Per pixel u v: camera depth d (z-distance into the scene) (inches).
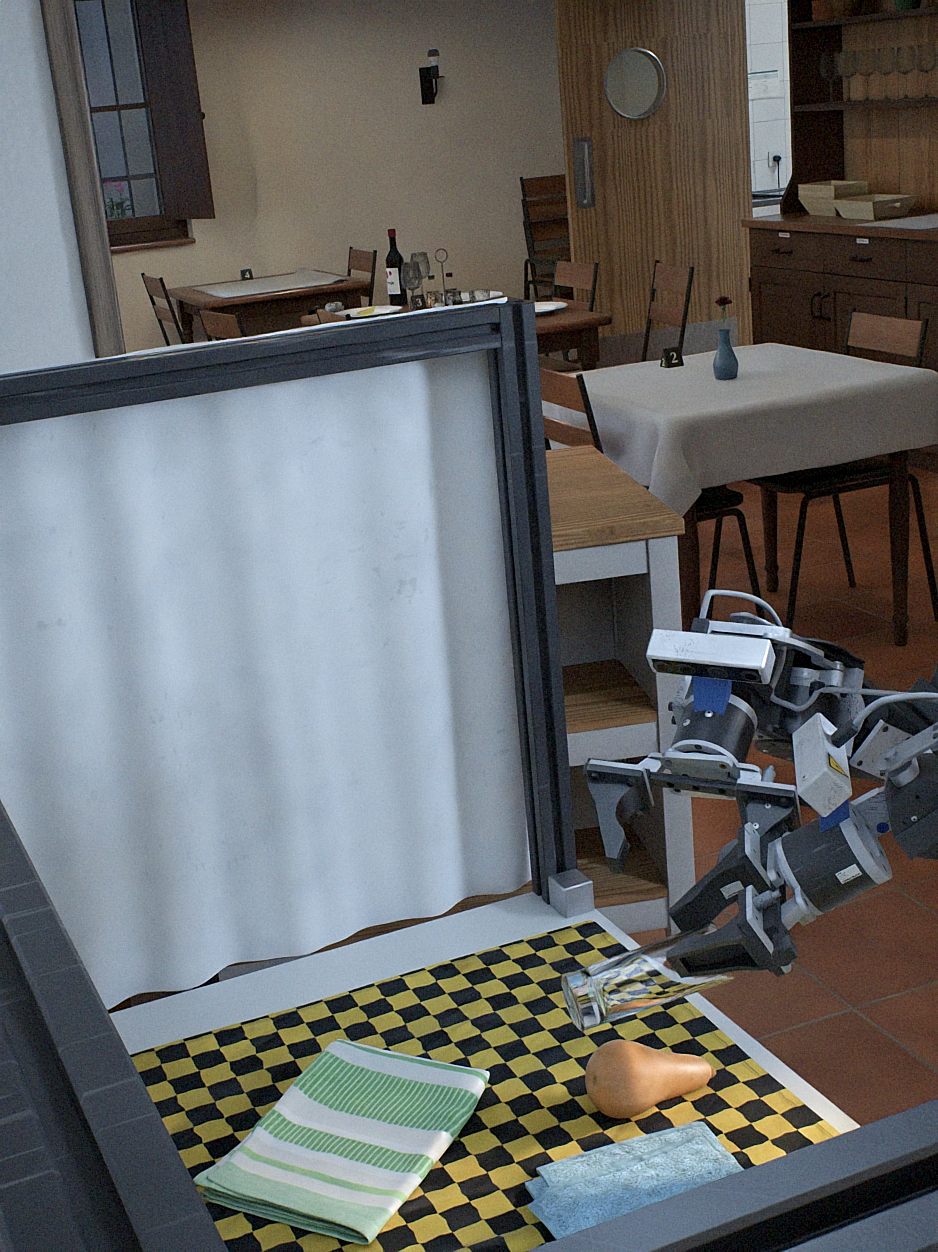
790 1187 13.50
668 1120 58.69
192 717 68.58
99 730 66.89
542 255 348.93
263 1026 67.02
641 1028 64.43
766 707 53.58
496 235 356.26
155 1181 14.32
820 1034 114.37
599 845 121.75
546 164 356.64
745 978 122.14
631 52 353.82
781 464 170.78
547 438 184.31
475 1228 54.11
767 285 287.87
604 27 318.89
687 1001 65.98
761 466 170.01
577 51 318.12
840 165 292.25
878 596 203.55
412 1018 66.59
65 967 18.06
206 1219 13.77
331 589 69.46
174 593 66.92
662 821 113.43
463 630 72.53
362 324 65.76
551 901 74.40
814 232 270.56
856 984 120.04
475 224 353.88
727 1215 13.24
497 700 73.61
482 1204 55.22
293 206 338.31
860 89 284.24
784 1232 13.36
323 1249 53.80
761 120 373.35
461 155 349.05
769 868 43.94
